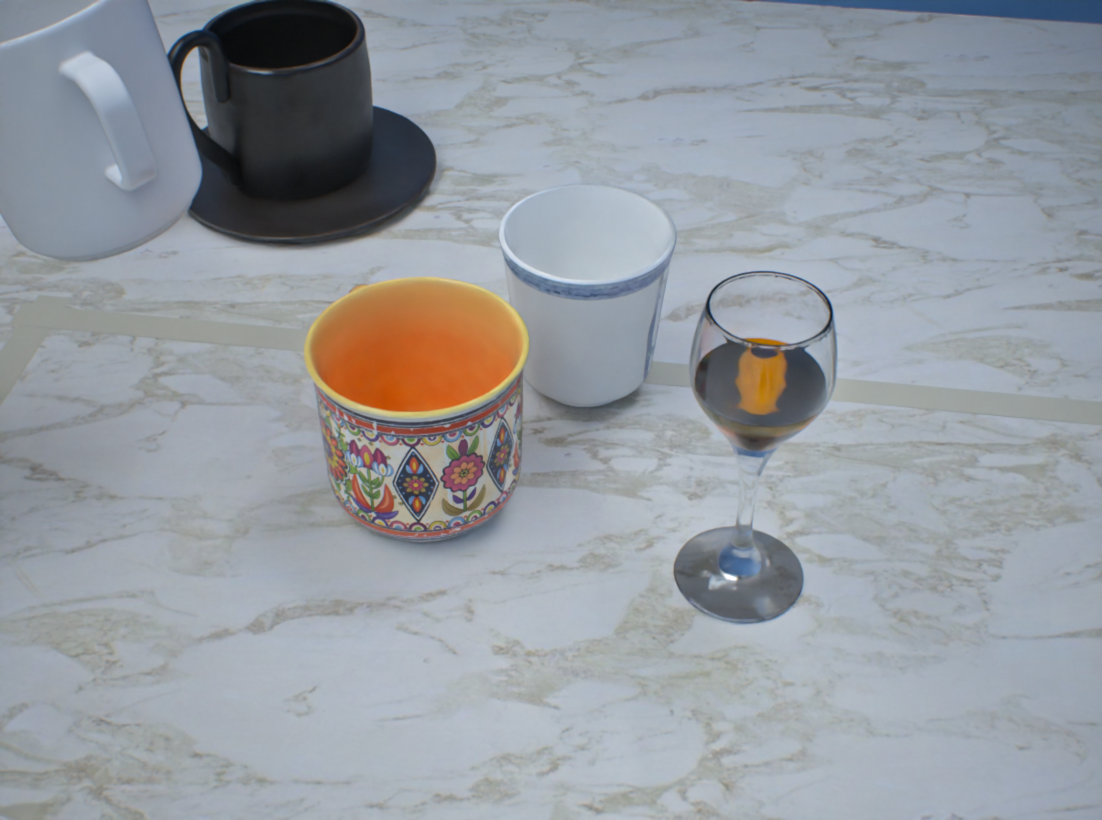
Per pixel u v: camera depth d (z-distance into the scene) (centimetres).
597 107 95.1
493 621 63.3
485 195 87.5
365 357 67.9
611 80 97.7
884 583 65.1
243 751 58.3
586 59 99.7
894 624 63.4
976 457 71.1
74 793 56.8
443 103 95.3
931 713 59.9
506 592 64.5
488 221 85.5
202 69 83.2
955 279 81.7
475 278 81.4
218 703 60.0
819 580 65.2
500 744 58.6
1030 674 61.4
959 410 73.6
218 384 74.6
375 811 56.3
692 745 58.7
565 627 63.1
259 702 60.0
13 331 77.6
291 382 74.8
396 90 96.5
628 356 70.6
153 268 81.8
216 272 81.6
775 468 70.5
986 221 85.9
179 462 70.4
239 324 78.2
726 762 58.1
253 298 79.9
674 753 58.4
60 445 71.2
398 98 95.7
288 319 78.6
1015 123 94.1
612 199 72.6
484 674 61.2
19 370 75.3
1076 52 101.1
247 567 65.5
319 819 56.0
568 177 89.0
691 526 67.6
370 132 87.2
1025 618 63.7
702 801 56.8
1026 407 73.8
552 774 57.6
